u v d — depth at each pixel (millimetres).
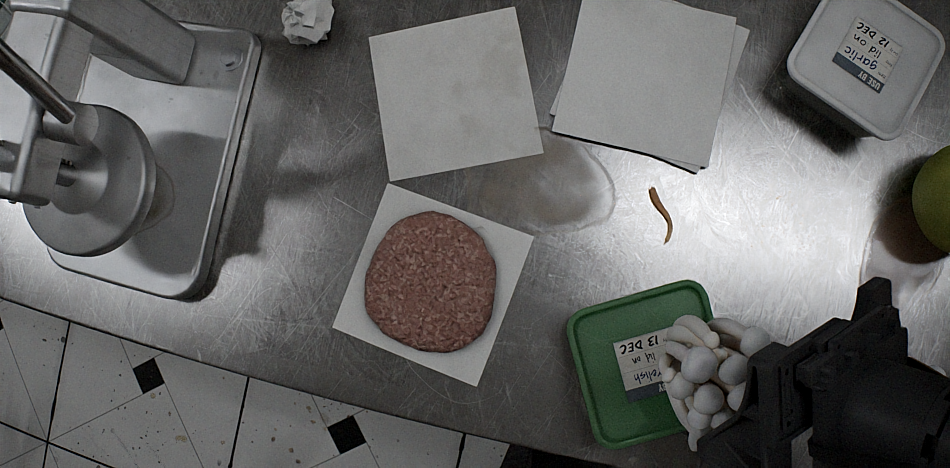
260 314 684
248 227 699
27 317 1729
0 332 1740
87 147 619
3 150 519
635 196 630
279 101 711
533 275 638
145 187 612
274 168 702
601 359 561
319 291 675
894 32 546
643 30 641
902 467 316
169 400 1620
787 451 371
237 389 1591
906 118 531
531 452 1279
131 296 714
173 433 1607
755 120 617
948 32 587
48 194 550
